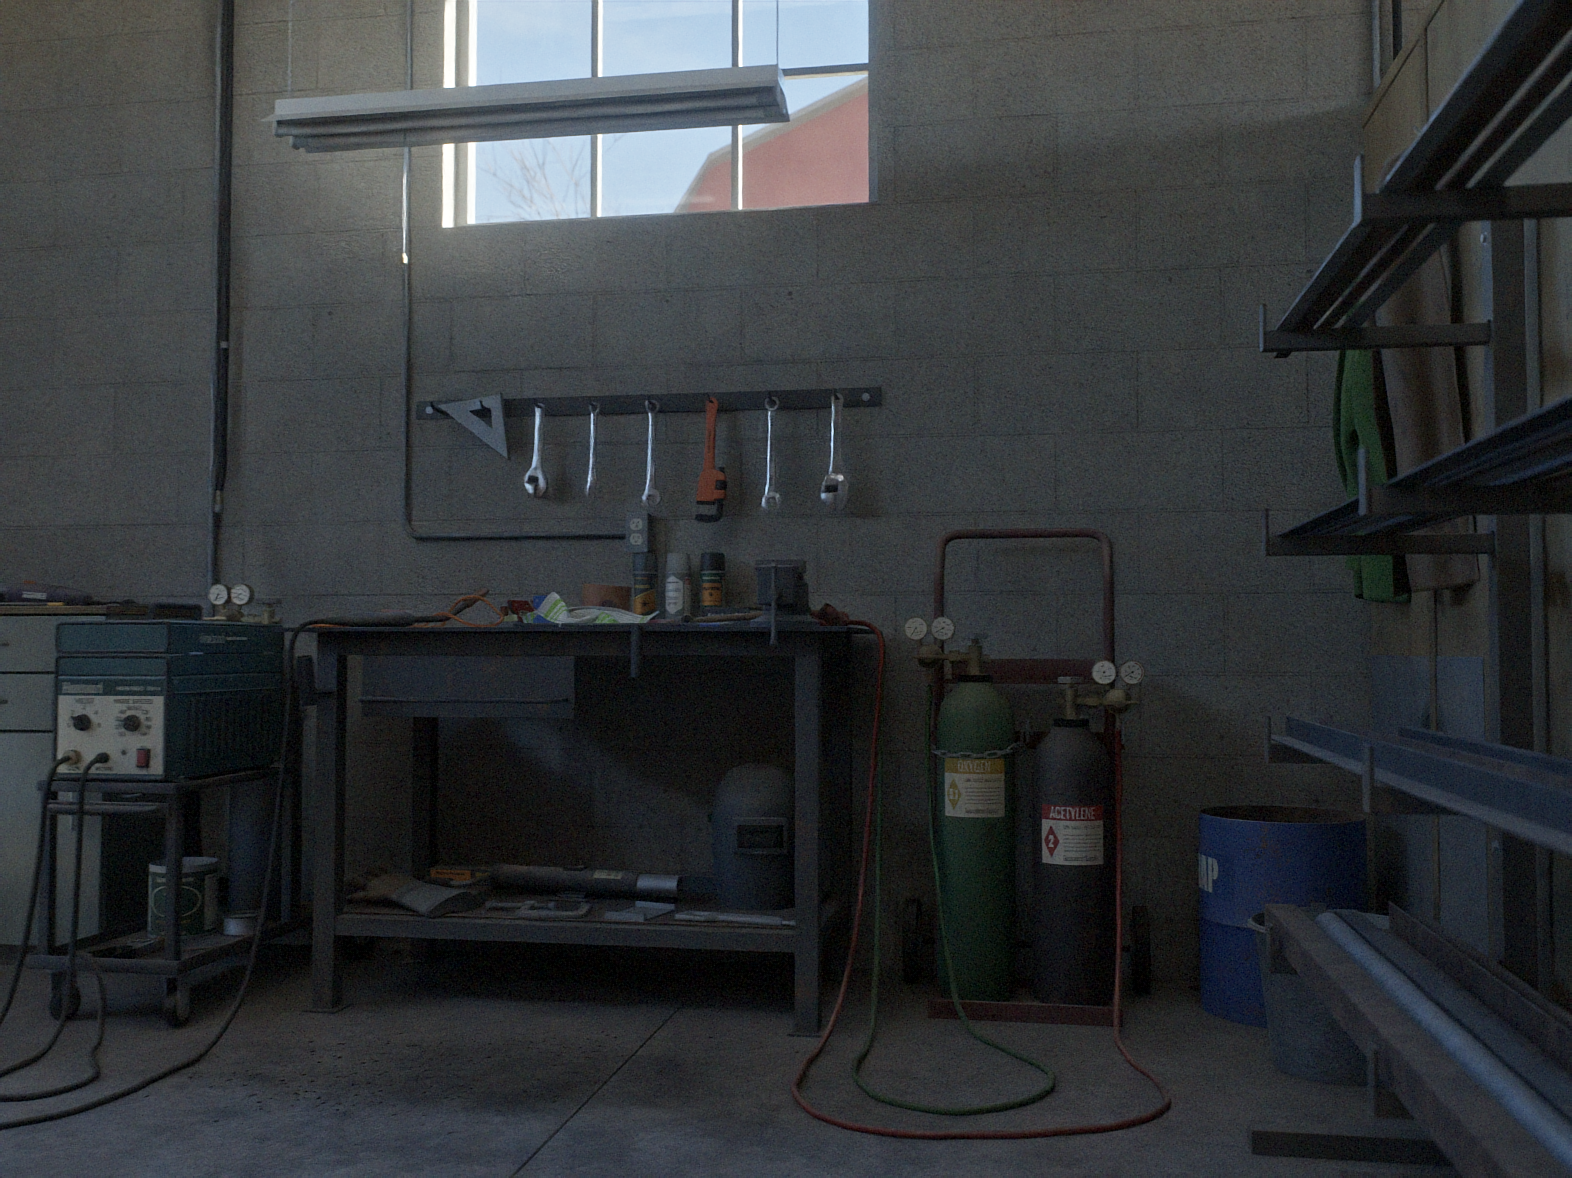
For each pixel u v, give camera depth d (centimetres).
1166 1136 237.7
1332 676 346.2
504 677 314.4
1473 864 264.0
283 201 400.0
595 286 382.9
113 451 406.3
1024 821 357.7
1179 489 354.1
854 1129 239.8
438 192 391.9
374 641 320.5
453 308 390.0
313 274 397.5
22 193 414.7
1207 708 351.0
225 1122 244.2
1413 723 305.5
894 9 371.6
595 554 380.0
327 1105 253.3
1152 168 358.4
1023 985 333.9
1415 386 270.0
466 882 337.0
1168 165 357.7
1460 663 271.4
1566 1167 127.5
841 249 371.5
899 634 365.0
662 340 379.1
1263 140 353.8
